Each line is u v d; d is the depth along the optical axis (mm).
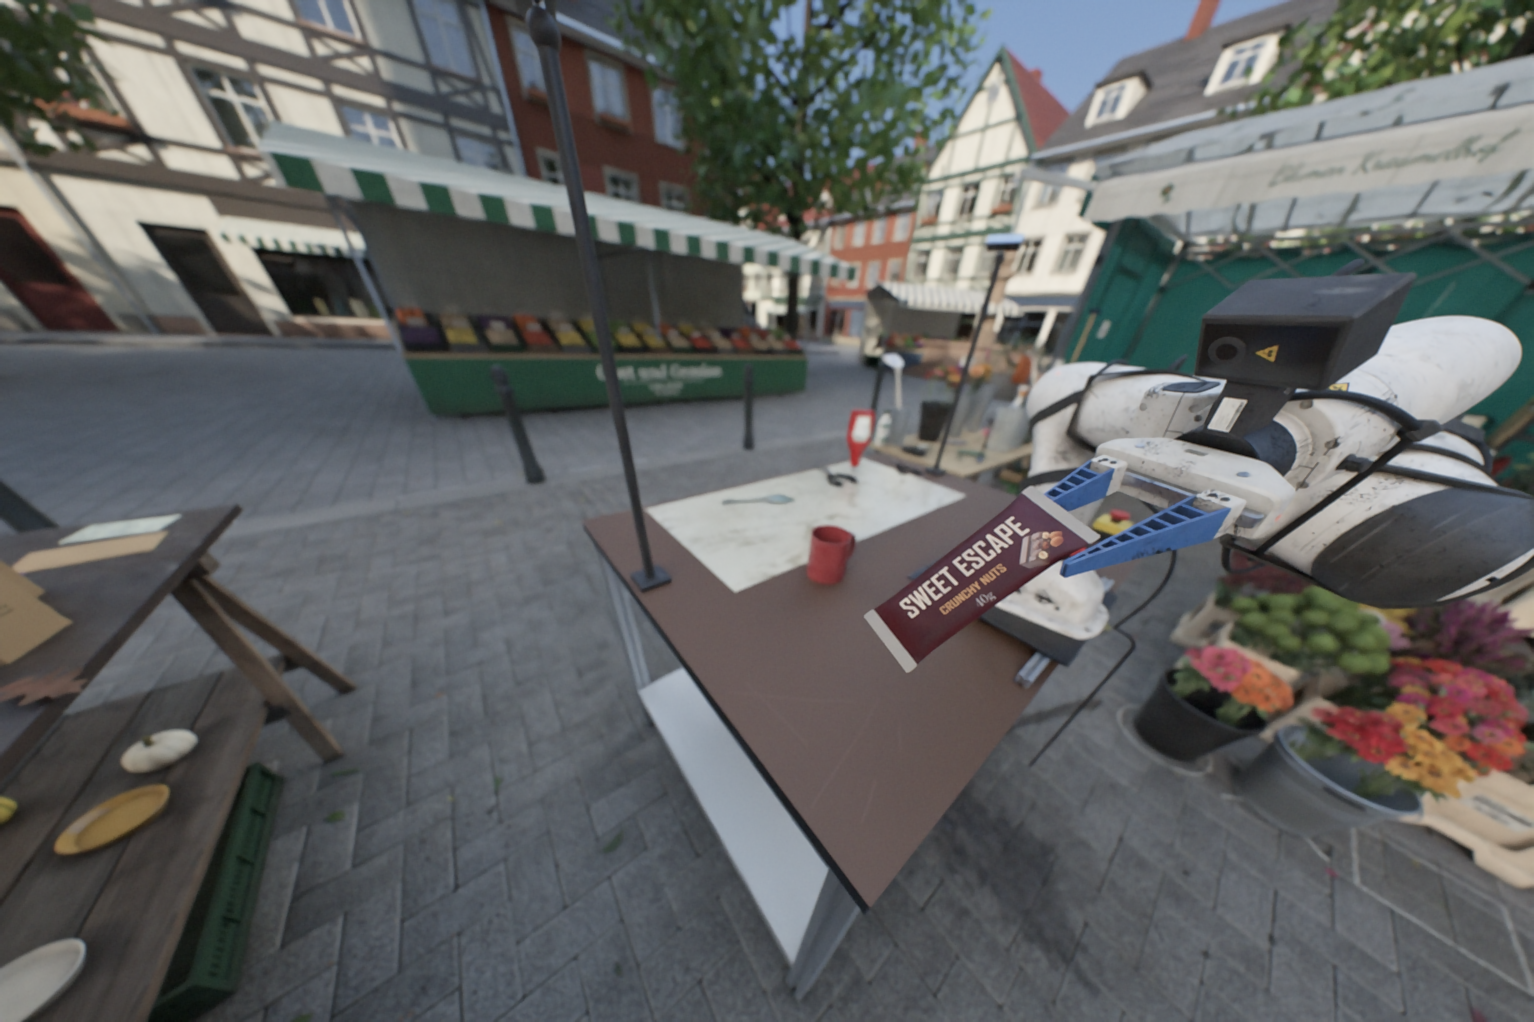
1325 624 1276
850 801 402
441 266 5666
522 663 1594
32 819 825
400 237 5308
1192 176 2152
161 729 1007
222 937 833
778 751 444
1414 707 1166
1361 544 276
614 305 7219
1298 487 260
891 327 14997
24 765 917
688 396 6510
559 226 3918
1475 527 243
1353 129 2775
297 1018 780
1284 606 1363
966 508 1102
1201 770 1358
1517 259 2991
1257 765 1248
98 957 663
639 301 7438
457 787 1171
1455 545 247
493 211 3593
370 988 822
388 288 5459
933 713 500
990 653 602
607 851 1052
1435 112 2539
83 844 789
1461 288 3173
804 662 563
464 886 975
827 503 1073
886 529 956
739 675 536
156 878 755
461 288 5898
